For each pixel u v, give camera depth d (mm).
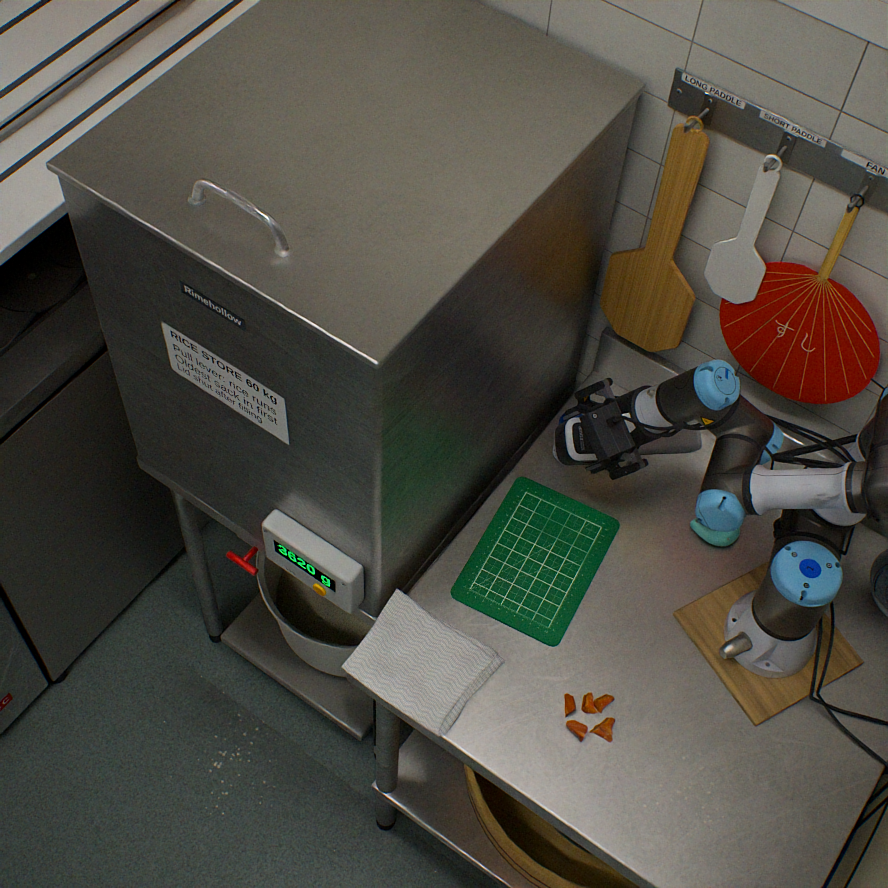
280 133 1483
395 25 1604
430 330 1385
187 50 2023
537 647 1763
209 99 1511
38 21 2047
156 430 1825
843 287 1578
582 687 1732
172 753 2425
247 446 1662
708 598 1808
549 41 1599
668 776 1666
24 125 1910
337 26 1598
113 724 2452
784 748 1695
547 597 1804
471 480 1852
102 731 2443
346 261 1374
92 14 2063
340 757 2434
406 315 1335
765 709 1716
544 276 1633
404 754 2216
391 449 1482
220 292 1406
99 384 2055
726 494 1546
